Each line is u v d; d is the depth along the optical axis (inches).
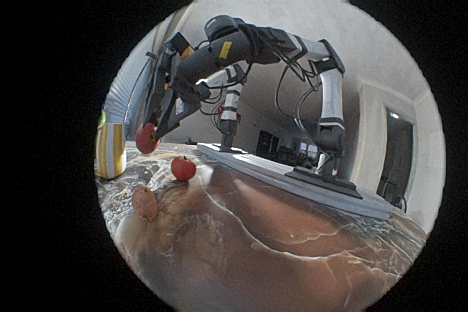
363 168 36.65
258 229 4.19
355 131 70.77
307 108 106.87
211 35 2.08
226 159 15.10
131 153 4.63
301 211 6.53
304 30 16.77
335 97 7.99
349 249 2.73
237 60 4.01
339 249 2.91
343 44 15.83
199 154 16.68
